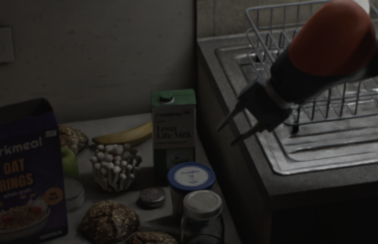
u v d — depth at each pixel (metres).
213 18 2.478
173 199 2.192
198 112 2.601
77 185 2.288
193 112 2.259
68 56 2.465
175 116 2.261
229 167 2.343
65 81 2.501
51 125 2.049
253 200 2.165
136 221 2.221
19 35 2.408
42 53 2.446
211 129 2.477
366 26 1.895
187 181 2.170
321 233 2.863
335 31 1.895
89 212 2.219
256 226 2.170
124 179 2.337
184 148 2.310
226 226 2.233
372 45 1.923
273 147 2.155
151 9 2.441
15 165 2.062
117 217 2.202
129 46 2.484
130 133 2.443
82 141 2.440
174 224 2.239
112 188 2.306
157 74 2.544
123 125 2.533
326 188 2.053
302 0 2.501
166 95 2.249
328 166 2.100
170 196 2.315
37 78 2.481
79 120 2.571
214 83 2.378
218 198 2.085
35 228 2.167
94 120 2.550
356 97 2.314
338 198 2.074
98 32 2.446
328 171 2.094
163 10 2.449
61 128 2.448
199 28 2.485
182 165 2.214
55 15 2.398
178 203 2.184
